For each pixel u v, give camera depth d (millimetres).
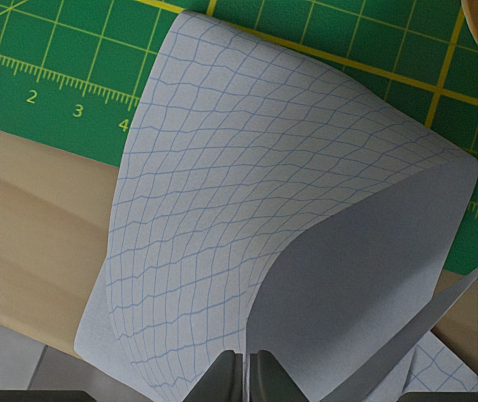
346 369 218
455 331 229
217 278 166
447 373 227
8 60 229
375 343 221
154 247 190
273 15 228
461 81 227
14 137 232
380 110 197
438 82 227
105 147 228
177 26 217
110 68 228
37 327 231
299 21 228
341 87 203
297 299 221
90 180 232
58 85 228
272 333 218
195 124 204
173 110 210
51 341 231
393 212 225
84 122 228
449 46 227
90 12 229
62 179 232
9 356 1131
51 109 228
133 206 203
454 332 229
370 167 175
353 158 178
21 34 229
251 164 185
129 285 196
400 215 225
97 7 229
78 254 231
